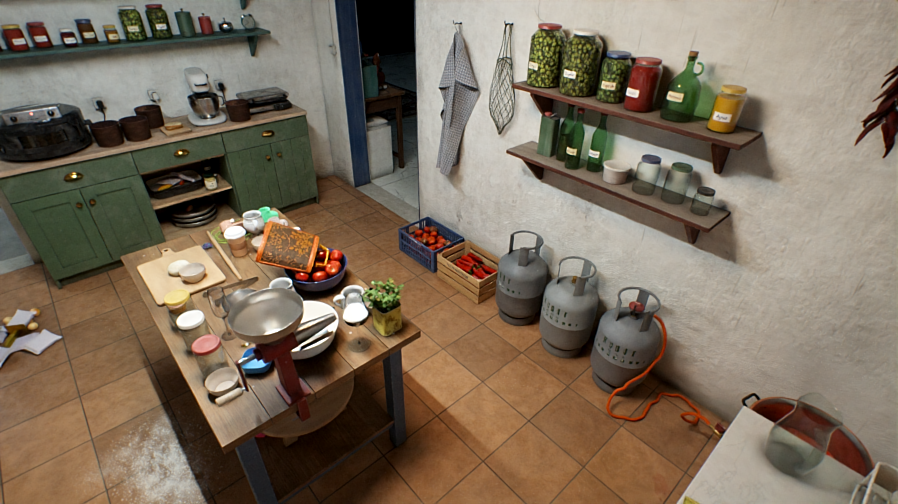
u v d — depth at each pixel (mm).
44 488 1989
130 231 3238
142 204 3210
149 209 3253
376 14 9242
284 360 1436
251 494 1987
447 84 2853
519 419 2333
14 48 2709
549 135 2369
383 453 2161
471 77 2736
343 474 2071
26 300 3006
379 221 3960
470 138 3013
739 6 1686
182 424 2266
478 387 2496
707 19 1776
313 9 3880
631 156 2216
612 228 2445
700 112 1914
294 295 1417
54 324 2826
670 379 2518
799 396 2032
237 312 1367
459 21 2721
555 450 2193
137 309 2957
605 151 2311
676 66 1918
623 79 1992
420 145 3447
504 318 2923
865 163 1581
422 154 3469
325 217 3996
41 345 2639
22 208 2777
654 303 2419
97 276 3234
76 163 2862
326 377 1571
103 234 3126
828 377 1916
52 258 2987
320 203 4208
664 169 2117
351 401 2152
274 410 1456
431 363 2631
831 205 1695
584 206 2530
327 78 4126
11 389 2417
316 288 1874
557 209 2681
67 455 2117
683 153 2026
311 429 1859
